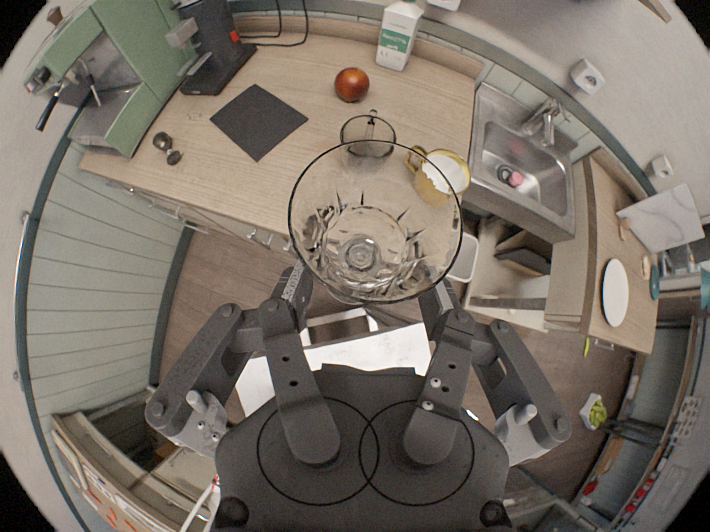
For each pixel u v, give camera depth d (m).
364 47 0.482
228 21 0.304
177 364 0.061
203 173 0.400
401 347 0.412
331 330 1.248
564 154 0.551
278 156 0.416
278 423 0.053
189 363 0.062
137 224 0.778
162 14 0.212
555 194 0.578
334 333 1.247
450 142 0.451
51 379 0.283
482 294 1.208
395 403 0.061
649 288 0.479
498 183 0.502
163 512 0.293
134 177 0.385
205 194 0.395
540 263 1.060
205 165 0.403
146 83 0.313
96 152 0.382
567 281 0.560
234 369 0.084
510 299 0.854
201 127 0.414
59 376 0.332
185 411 0.051
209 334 0.075
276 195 0.405
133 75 0.272
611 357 1.378
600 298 0.439
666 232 0.355
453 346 0.074
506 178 0.643
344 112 0.441
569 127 0.483
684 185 0.191
